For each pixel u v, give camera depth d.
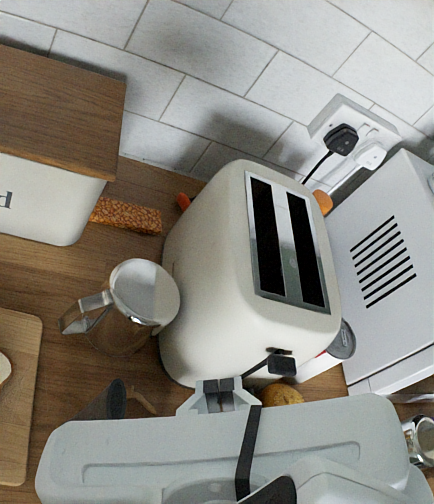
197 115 0.680
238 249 0.464
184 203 0.698
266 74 0.624
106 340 0.501
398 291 0.636
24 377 0.439
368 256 0.708
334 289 0.511
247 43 0.577
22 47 0.537
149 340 0.527
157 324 0.473
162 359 0.541
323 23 0.554
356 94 0.663
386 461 0.186
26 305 0.503
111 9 0.512
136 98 0.640
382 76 0.634
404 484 0.178
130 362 0.536
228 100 0.660
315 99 0.669
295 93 0.657
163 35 0.555
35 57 0.513
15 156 0.430
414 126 0.725
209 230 0.512
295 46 0.585
